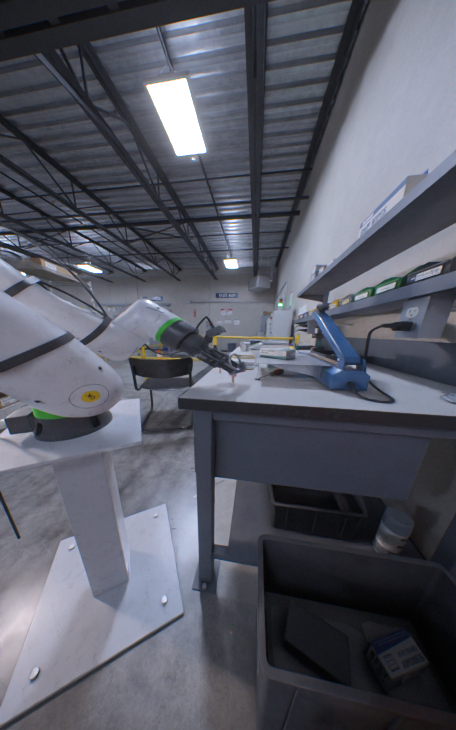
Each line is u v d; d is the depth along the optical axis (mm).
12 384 222
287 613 423
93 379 274
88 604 573
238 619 554
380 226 541
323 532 636
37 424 407
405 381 585
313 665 362
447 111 682
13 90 1897
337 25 1469
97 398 280
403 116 906
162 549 721
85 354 275
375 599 449
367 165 1201
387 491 475
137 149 2500
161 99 1510
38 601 585
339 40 1525
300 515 624
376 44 1195
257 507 744
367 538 638
